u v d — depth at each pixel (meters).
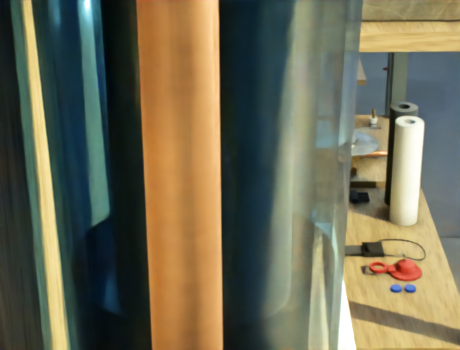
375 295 2.268
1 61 0.365
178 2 0.215
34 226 0.424
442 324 2.170
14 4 0.388
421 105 3.787
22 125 0.401
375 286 2.300
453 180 3.253
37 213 0.430
